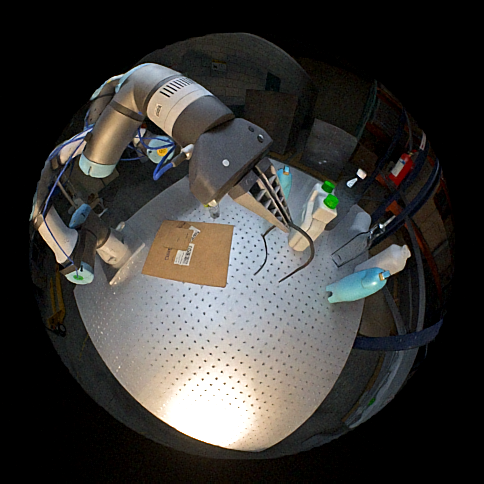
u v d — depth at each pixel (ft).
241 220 1.478
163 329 0.855
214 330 0.907
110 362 0.531
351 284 0.729
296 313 1.009
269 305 1.038
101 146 0.199
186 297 1.018
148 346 0.751
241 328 0.963
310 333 0.917
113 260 0.994
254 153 0.347
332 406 1.398
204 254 1.219
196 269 1.138
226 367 0.759
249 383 0.693
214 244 1.281
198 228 1.366
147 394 0.474
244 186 0.363
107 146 0.220
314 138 5.351
